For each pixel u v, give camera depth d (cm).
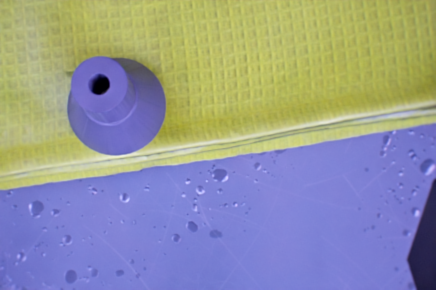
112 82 36.4
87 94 36.4
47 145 41.4
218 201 42.8
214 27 42.3
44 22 42.4
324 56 41.9
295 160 42.8
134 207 42.9
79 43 42.3
